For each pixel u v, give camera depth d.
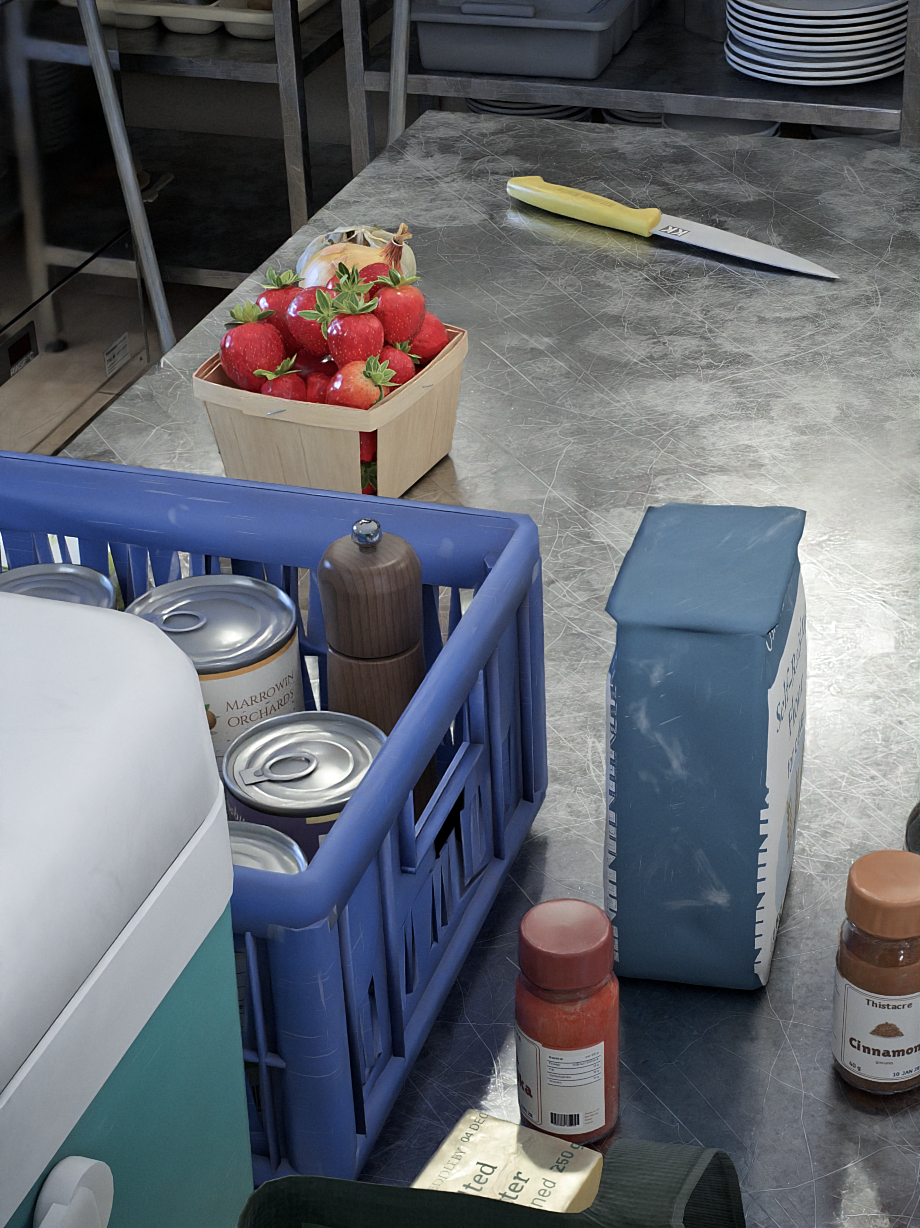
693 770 0.980
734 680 0.955
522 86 3.322
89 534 1.164
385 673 1.054
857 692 1.249
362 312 1.402
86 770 0.607
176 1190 0.690
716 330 1.659
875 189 1.882
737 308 1.691
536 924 0.928
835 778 1.182
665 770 0.983
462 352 1.468
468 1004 1.044
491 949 1.076
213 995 0.693
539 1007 0.929
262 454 1.440
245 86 4.174
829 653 1.284
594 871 1.124
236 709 1.078
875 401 1.550
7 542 1.185
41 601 0.682
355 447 1.400
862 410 1.540
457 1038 1.025
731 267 1.757
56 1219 0.590
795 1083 0.991
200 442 1.541
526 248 1.806
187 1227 0.703
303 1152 0.915
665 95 3.255
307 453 1.419
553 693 1.261
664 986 1.049
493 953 1.074
